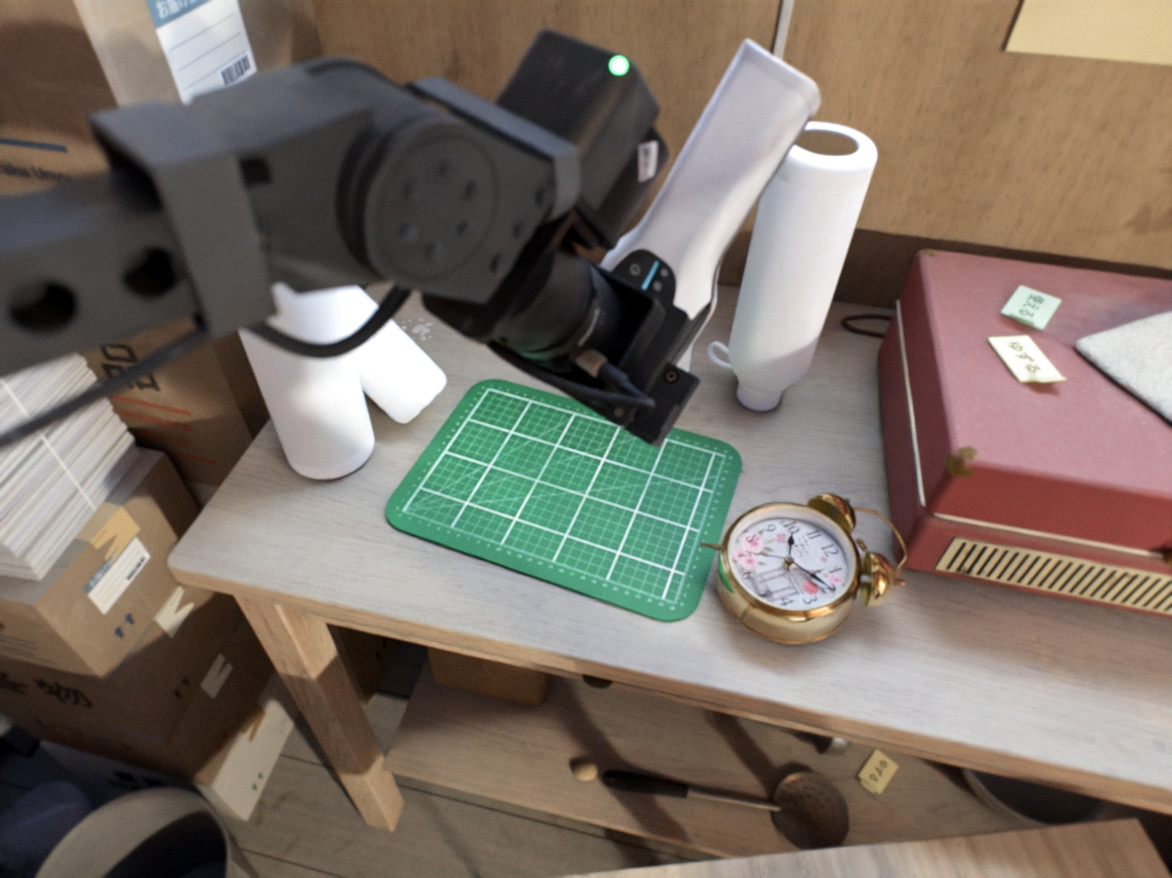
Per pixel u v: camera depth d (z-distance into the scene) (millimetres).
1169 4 658
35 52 557
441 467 722
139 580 861
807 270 641
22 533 721
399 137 220
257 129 213
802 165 582
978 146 778
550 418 772
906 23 715
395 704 1361
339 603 620
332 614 633
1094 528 555
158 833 1068
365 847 1195
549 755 1105
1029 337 643
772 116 354
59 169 630
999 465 538
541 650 594
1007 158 780
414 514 682
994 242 845
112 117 209
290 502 693
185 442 875
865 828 1042
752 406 787
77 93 574
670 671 582
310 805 1238
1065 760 539
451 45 828
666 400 400
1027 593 637
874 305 936
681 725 1140
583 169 288
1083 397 590
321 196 228
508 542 662
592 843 1205
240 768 1162
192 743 1027
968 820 1052
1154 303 681
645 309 394
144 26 584
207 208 202
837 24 729
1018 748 545
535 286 308
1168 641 608
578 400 401
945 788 1081
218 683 1064
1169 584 576
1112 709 567
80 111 585
